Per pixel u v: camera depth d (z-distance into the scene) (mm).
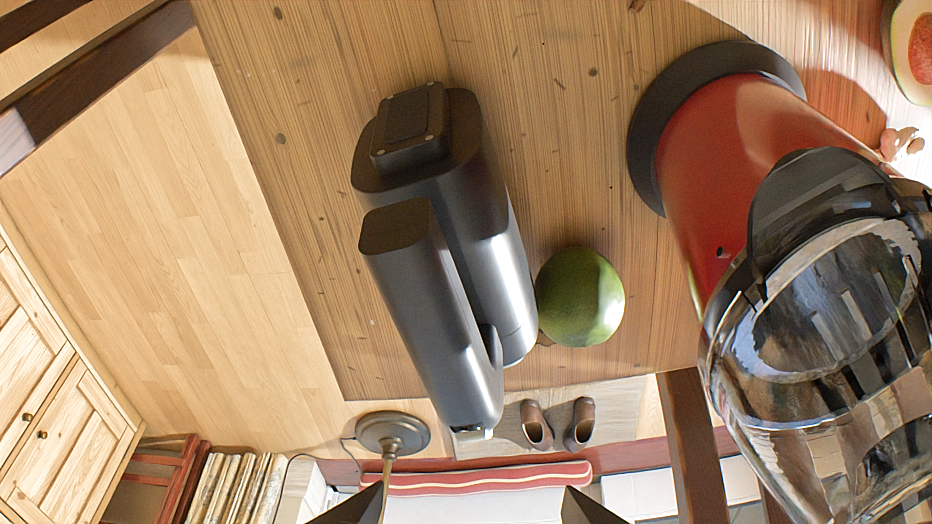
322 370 1695
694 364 430
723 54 296
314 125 427
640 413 1446
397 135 321
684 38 315
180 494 2024
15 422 1584
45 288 1831
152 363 1921
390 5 367
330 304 510
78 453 1788
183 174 1469
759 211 193
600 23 330
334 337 530
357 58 392
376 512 146
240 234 1513
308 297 513
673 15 311
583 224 400
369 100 404
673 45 319
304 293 513
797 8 276
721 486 389
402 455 1758
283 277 1546
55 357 1804
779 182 190
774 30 289
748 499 1273
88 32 1342
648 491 1482
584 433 1507
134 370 1976
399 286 243
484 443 1663
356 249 471
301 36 396
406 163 313
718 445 1421
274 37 402
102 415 1940
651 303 414
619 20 325
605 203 387
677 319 414
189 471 2094
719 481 393
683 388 481
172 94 1361
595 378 469
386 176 320
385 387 547
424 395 538
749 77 280
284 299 1586
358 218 456
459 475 1736
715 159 252
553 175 390
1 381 1591
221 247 1555
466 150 301
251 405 1886
